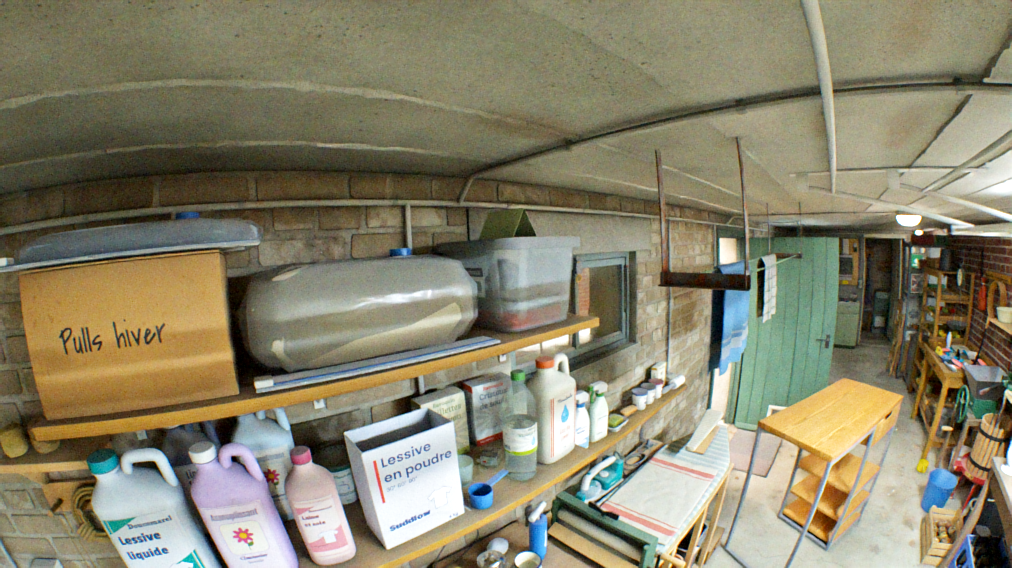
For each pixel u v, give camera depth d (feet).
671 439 6.934
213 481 1.263
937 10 0.316
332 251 2.623
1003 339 3.228
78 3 0.273
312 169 2.446
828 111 0.842
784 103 1.195
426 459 2.017
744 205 1.973
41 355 0.669
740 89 1.255
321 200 2.478
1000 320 3.060
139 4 0.416
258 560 1.315
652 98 1.505
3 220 0.821
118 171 1.401
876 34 0.577
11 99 0.329
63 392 0.736
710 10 0.752
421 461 1.993
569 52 1.118
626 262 5.480
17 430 0.713
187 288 1.185
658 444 5.633
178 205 1.845
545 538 3.209
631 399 5.562
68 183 1.218
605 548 3.218
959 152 1.143
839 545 4.095
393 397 2.995
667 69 1.177
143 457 1.088
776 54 0.902
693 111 1.621
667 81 1.284
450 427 2.136
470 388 3.132
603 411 4.296
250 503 1.340
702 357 7.726
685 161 2.778
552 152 2.323
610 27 0.924
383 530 1.797
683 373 6.971
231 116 1.252
